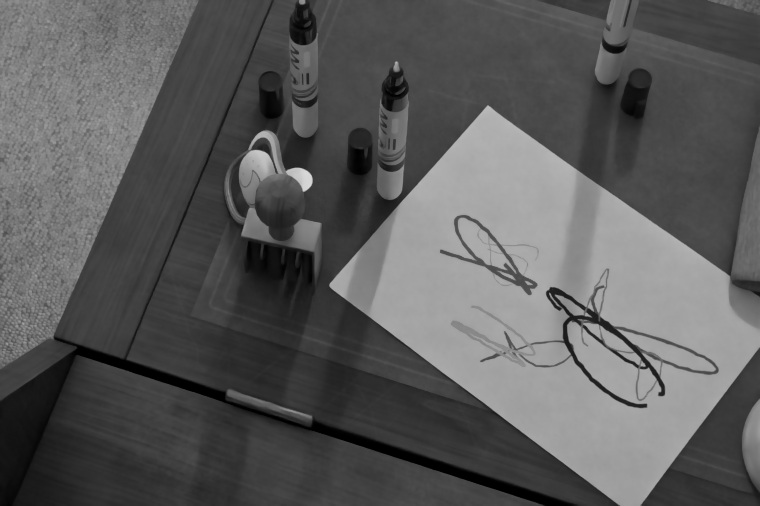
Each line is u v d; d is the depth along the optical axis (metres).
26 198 1.924
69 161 1.943
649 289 1.063
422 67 1.123
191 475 1.012
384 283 1.061
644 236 1.078
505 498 1.010
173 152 1.095
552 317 1.055
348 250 1.070
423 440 1.023
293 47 1.013
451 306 1.056
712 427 1.030
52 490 1.007
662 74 1.125
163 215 1.078
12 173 1.936
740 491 1.015
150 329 1.047
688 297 1.062
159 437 1.021
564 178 1.092
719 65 1.128
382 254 1.069
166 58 1.997
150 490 1.008
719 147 1.104
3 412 0.939
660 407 1.033
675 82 1.122
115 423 1.024
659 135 1.107
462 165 1.095
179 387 1.049
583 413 1.031
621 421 1.029
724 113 1.114
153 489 1.008
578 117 1.111
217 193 1.085
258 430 1.024
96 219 1.915
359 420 1.027
